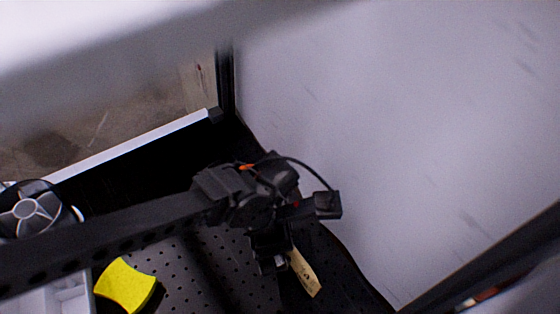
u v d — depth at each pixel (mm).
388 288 675
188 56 83
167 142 864
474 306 440
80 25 68
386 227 588
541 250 320
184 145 862
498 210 393
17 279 296
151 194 792
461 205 430
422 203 486
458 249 473
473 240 444
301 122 677
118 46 72
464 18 331
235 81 862
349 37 462
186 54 83
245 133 891
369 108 487
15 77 65
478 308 385
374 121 493
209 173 483
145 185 802
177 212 422
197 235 750
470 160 391
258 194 502
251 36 90
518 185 359
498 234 409
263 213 563
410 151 468
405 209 525
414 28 376
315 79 577
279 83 671
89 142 1928
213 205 460
